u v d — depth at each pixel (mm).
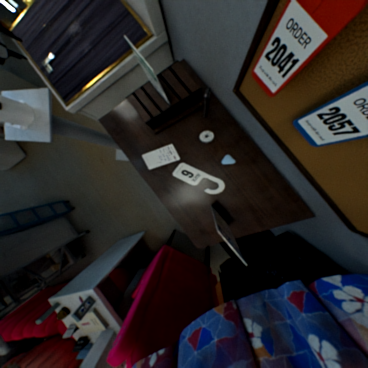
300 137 178
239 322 291
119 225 1563
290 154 216
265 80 140
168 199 384
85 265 1783
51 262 1893
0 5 1549
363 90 84
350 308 224
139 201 1456
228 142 326
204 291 777
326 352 195
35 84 1580
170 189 378
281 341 251
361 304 220
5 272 1138
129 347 434
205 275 918
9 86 1252
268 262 525
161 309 586
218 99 336
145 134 374
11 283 1198
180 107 306
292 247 514
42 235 1463
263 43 136
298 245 506
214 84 302
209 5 175
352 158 139
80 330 821
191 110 325
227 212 349
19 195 1911
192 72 325
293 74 113
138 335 480
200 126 337
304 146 183
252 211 334
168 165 370
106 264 1018
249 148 317
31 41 388
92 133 822
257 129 279
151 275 738
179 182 369
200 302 695
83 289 788
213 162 341
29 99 534
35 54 391
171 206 385
